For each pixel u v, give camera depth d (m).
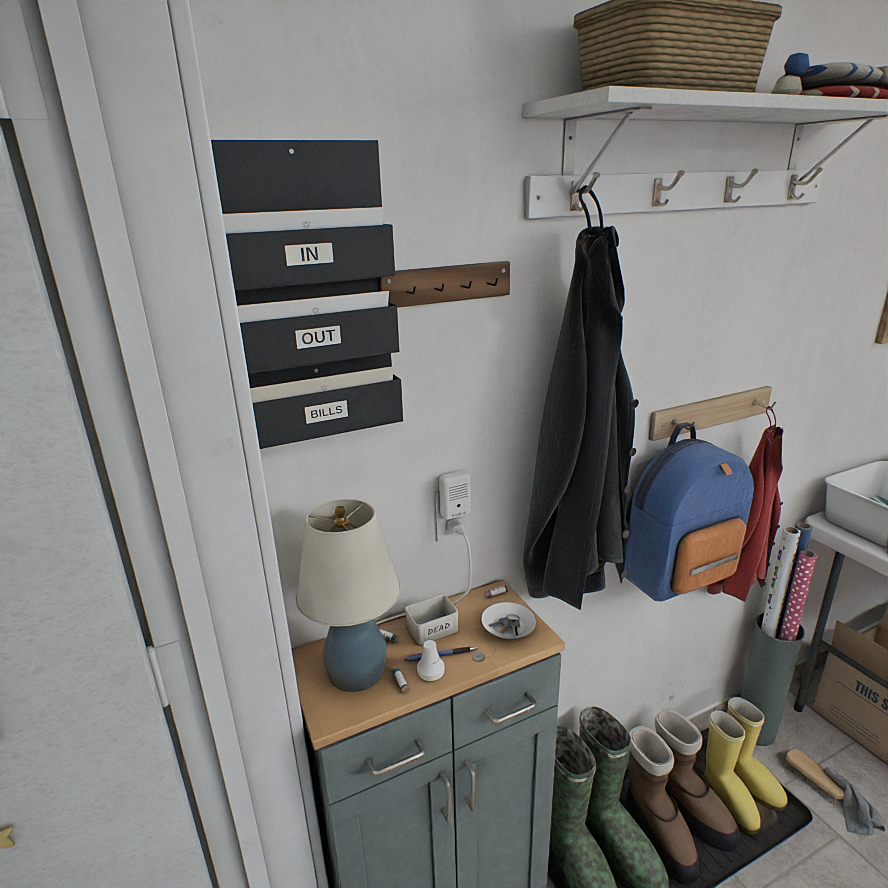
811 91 1.100
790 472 1.746
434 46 0.926
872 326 1.677
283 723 0.991
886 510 1.622
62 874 0.853
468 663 1.134
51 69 0.590
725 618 1.863
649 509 1.368
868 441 1.875
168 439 0.745
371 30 0.881
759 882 1.577
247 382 0.782
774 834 1.686
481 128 1.002
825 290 1.534
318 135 0.898
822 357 1.625
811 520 1.799
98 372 0.697
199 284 0.712
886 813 1.738
